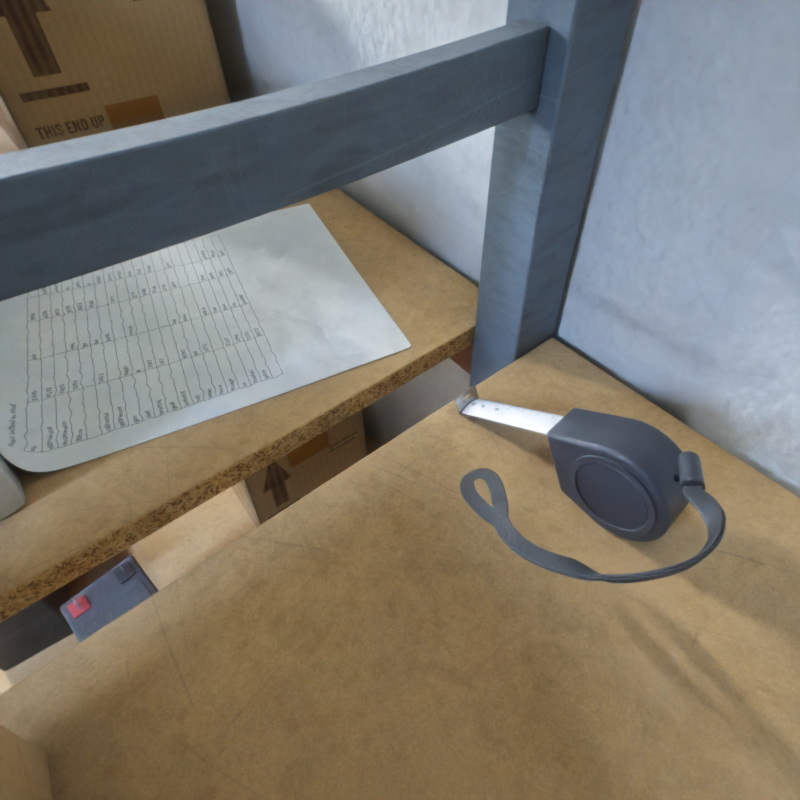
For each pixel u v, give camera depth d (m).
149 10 0.501
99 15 0.483
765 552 0.262
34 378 0.349
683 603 0.246
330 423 0.335
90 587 0.522
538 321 0.349
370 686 0.224
